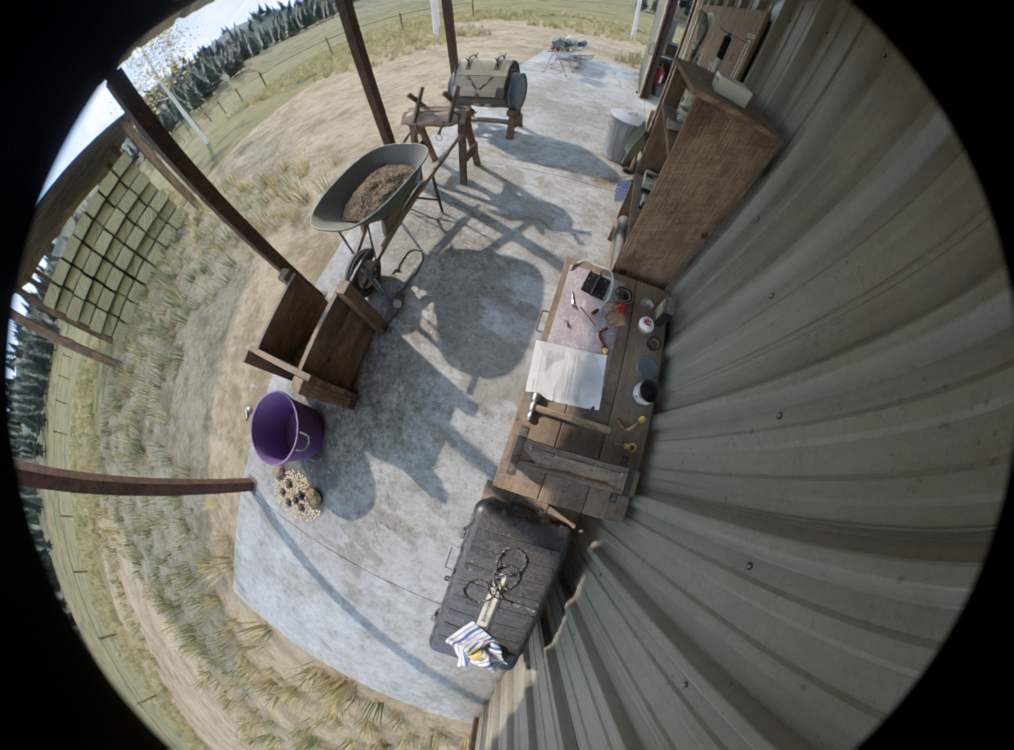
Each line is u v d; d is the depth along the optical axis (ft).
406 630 4.718
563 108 9.533
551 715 1.862
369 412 6.036
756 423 1.570
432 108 5.626
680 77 1.873
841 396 0.851
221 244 7.596
